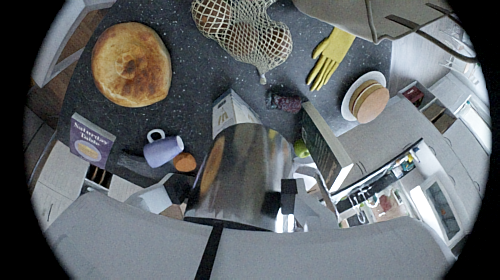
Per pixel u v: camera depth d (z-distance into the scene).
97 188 1.066
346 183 1.685
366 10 0.099
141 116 0.384
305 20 0.295
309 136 0.505
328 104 0.519
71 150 0.339
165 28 0.245
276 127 0.550
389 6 0.149
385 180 1.854
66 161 0.785
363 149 1.784
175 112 0.409
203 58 0.321
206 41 0.293
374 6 0.167
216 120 0.352
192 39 0.281
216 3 0.188
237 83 0.392
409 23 0.114
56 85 0.672
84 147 0.355
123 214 0.052
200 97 0.396
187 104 0.401
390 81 1.686
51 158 0.623
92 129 0.325
